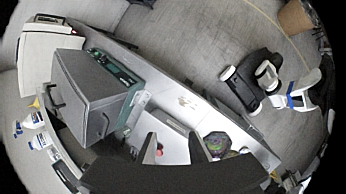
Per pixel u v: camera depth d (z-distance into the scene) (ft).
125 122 1.499
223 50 3.387
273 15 2.162
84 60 1.029
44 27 0.656
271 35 2.497
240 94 2.882
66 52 0.897
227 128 1.133
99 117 0.805
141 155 0.217
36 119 0.662
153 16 3.972
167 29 3.898
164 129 1.033
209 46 3.529
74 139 1.536
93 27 3.347
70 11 2.063
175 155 1.046
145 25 4.149
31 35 0.471
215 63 3.564
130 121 1.565
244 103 2.899
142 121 1.101
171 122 1.176
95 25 3.561
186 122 1.288
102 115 0.805
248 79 2.783
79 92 0.635
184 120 1.292
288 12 1.157
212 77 3.678
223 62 3.462
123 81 1.125
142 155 0.217
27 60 0.583
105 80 0.963
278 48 2.472
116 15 4.147
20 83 0.527
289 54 2.238
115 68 1.224
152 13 3.961
